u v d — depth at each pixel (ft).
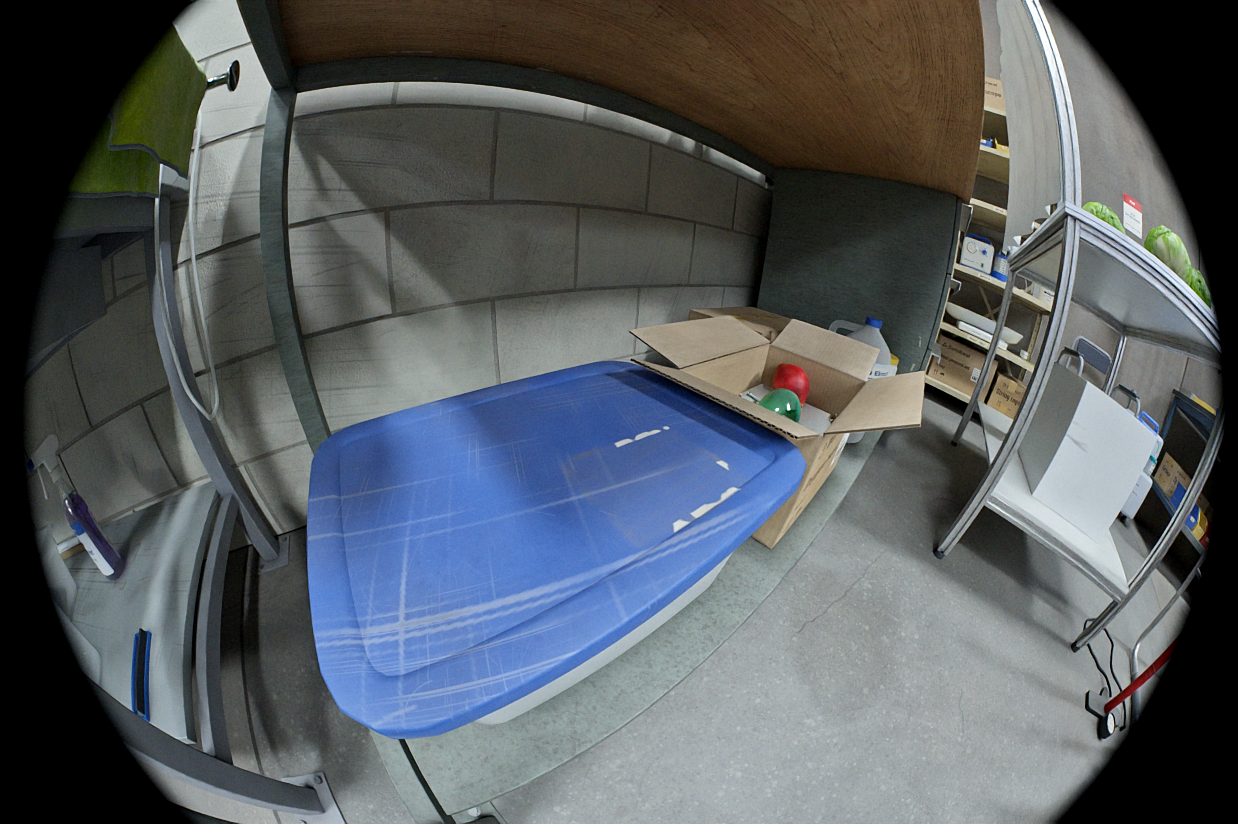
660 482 0.831
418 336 1.879
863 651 1.295
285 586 1.262
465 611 0.479
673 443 0.988
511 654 0.418
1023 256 1.558
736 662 1.354
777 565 1.329
